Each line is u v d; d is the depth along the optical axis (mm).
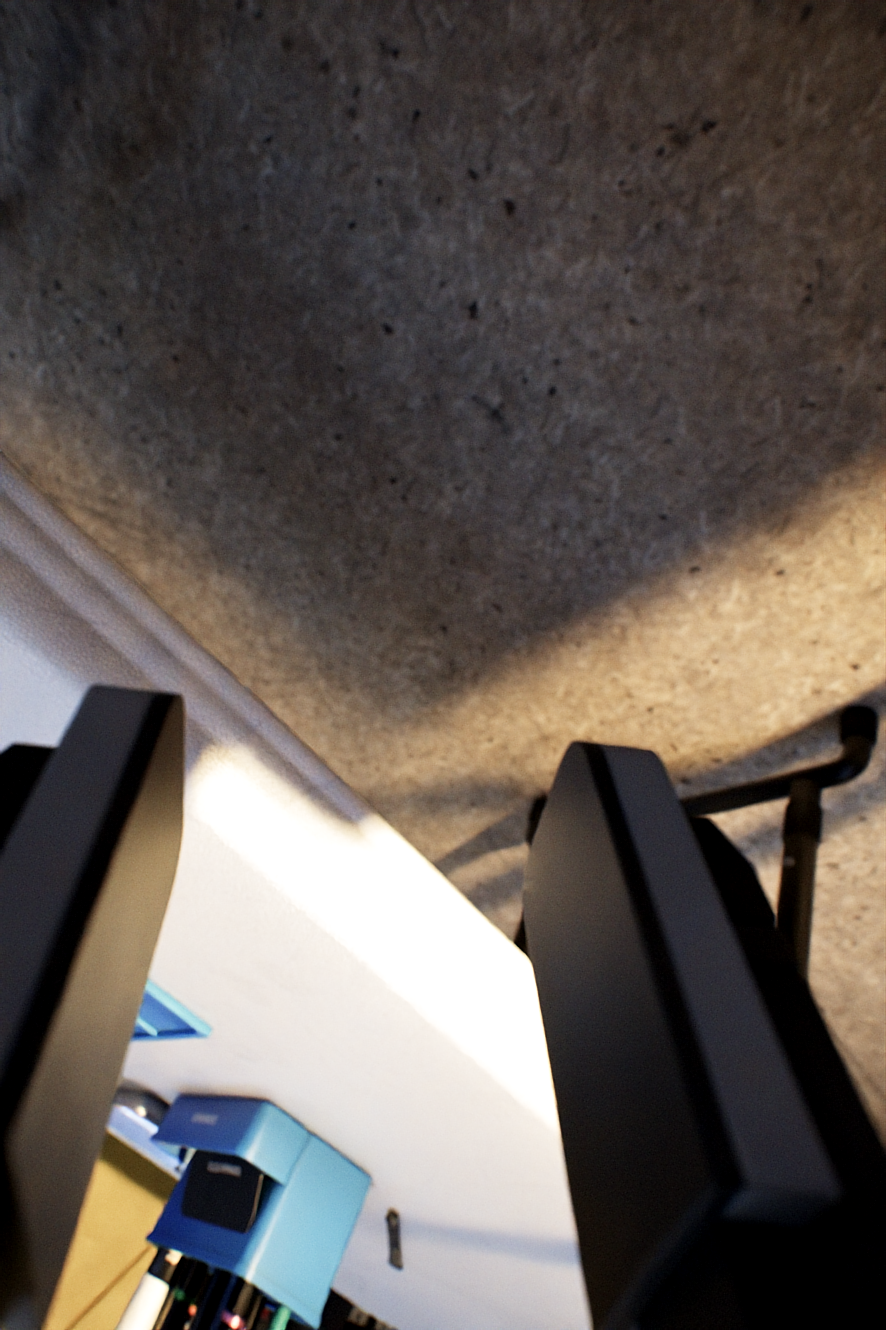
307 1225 427
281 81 688
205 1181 467
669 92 592
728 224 630
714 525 797
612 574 879
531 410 793
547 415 790
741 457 744
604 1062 56
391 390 839
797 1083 50
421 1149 392
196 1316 430
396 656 1100
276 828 265
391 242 741
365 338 812
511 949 316
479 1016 295
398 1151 410
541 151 647
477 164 671
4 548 237
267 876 265
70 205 845
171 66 716
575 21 587
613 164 633
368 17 635
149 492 1080
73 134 793
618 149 626
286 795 272
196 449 998
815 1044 53
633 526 831
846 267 618
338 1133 432
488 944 310
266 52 679
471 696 1093
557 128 632
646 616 897
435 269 741
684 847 60
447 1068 310
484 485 869
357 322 805
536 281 713
